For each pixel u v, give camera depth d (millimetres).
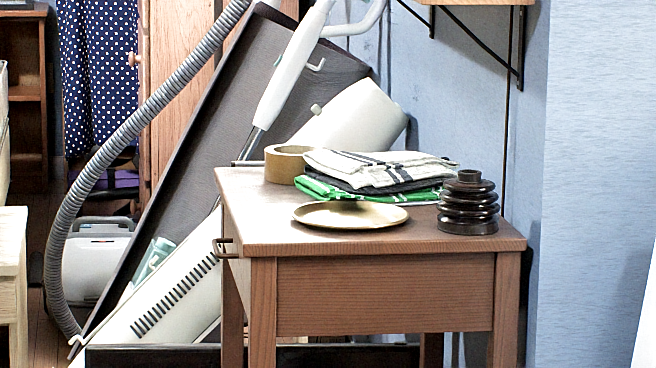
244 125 3459
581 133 2235
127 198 5798
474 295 2296
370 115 3083
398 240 2244
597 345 2304
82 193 3550
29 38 5974
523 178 2343
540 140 2251
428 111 2992
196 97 4449
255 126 3382
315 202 2412
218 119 3487
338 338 3897
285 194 2521
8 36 5962
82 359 3138
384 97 3090
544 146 2232
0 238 3458
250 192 2531
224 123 3476
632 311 2301
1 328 3812
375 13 3362
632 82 2231
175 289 3103
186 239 3146
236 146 3464
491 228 2286
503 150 2454
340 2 4016
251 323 2248
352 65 3495
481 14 2578
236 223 2328
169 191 3540
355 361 2852
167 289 3108
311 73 3447
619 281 2289
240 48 3509
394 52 3317
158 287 3113
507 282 2290
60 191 5894
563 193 2249
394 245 2242
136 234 3456
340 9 4018
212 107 3512
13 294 3289
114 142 3509
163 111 4443
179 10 4392
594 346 2304
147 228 3567
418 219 2369
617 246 2278
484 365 2594
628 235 2277
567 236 2264
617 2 2204
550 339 2292
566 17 2198
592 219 2264
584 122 2232
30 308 4431
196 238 3120
